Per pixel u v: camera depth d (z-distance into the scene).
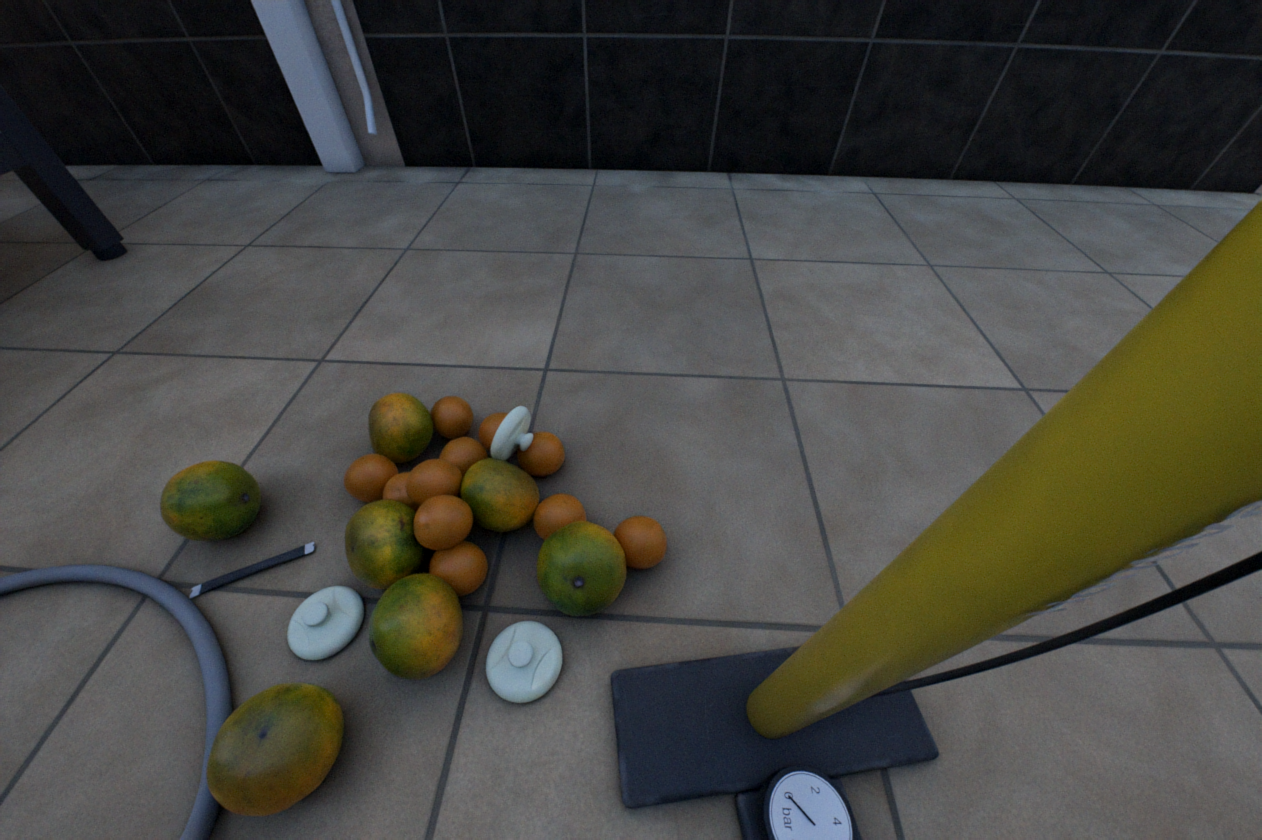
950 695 0.366
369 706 0.360
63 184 0.757
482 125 1.082
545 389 0.607
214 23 0.955
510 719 0.355
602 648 0.391
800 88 0.991
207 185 1.089
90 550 0.447
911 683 0.327
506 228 0.924
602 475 0.514
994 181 1.105
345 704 0.361
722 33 0.928
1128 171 1.066
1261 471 0.074
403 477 0.452
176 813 0.312
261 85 1.040
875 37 0.917
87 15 0.950
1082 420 0.094
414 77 1.015
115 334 0.688
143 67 1.021
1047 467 0.101
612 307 0.736
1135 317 0.723
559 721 0.355
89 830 0.304
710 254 0.853
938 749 0.341
